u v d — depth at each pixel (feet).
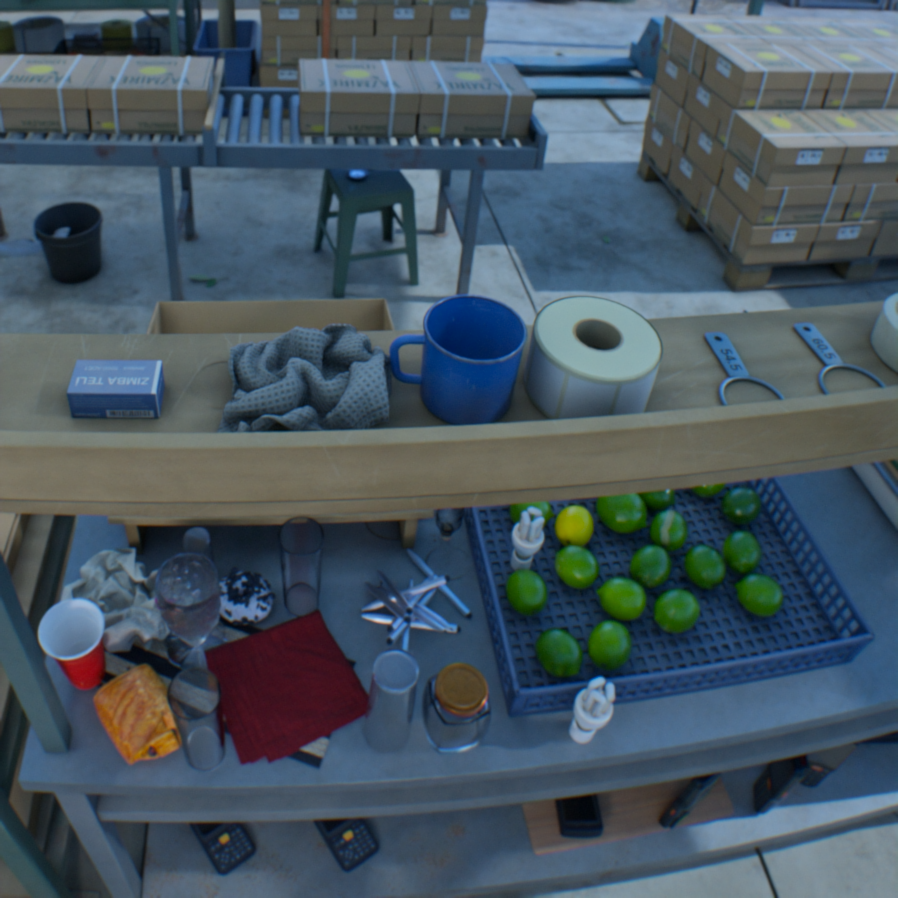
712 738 2.646
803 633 3.016
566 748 2.663
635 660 2.966
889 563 3.287
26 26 16.139
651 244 10.586
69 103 8.392
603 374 1.941
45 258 10.142
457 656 3.040
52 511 1.809
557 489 1.854
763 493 3.656
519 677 2.929
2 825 2.896
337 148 8.421
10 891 3.463
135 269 9.980
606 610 3.115
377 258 10.293
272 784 2.564
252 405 1.969
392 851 3.754
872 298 9.339
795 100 9.483
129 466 1.742
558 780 2.986
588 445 1.786
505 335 2.146
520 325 2.065
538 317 2.159
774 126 9.093
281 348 2.239
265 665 2.982
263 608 3.156
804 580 3.242
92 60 9.069
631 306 9.346
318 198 11.681
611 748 2.649
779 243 9.222
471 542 3.530
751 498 3.502
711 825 3.755
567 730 2.728
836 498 3.673
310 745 2.693
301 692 2.878
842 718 2.700
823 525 3.529
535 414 2.078
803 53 9.898
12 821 3.005
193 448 1.723
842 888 3.722
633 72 16.614
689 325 2.408
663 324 2.417
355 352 2.167
